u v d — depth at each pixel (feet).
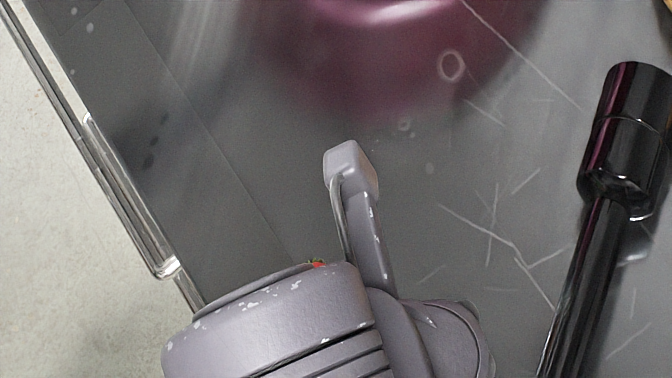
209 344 1.114
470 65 2.845
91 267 6.071
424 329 1.423
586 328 2.432
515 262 2.678
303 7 2.969
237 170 2.861
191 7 3.022
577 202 2.697
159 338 5.893
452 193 2.753
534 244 2.684
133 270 6.028
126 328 5.938
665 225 2.648
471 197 2.743
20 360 5.978
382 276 1.457
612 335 2.592
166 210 2.860
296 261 2.765
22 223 6.213
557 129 2.759
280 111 2.891
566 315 2.441
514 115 2.787
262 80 2.925
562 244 2.673
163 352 1.162
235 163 2.868
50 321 6.017
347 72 2.893
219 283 2.780
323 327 1.119
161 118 2.938
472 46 2.860
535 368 2.598
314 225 2.785
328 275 1.140
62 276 6.082
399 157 2.803
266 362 1.101
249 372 1.102
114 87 2.987
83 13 3.070
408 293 2.697
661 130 2.548
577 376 2.406
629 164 2.508
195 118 2.923
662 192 2.672
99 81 3.000
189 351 1.126
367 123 2.843
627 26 2.809
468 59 2.851
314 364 1.107
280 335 1.105
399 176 2.788
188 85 2.954
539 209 2.707
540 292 2.648
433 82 2.847
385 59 2.887
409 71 2.867
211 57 2.968
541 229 2.692
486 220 2.720
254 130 2.886
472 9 2.890
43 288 6.079
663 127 2.551
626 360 2.571
